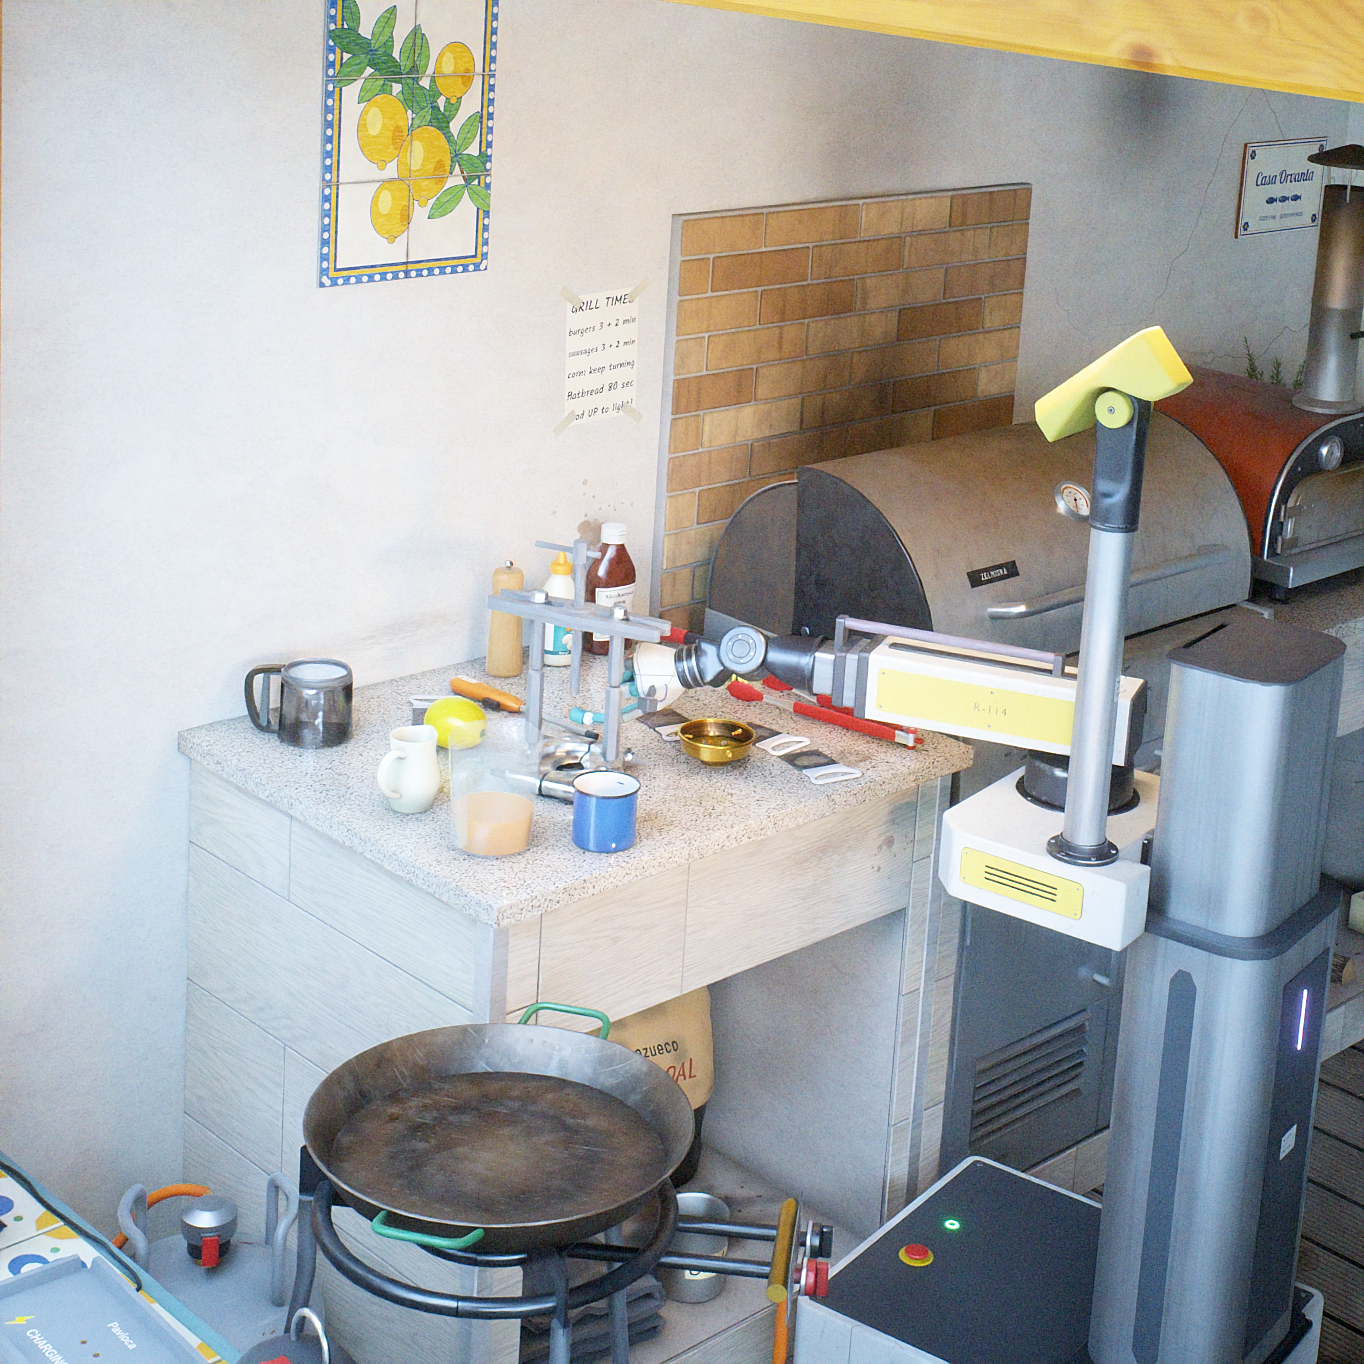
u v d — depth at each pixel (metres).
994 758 3.733
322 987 3.307
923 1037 3.695
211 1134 3.547
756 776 3.442
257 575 3.520
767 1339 3.565
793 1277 2.628
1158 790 3.287
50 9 3.133
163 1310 2.292
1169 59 1.546
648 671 3.378
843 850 3.484
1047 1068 3.957
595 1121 2.734
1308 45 1.474
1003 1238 3.502
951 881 3.128
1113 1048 4.079
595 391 3.915
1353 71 1.454
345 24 3.443
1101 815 3.042
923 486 3.846
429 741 3.228
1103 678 3.002
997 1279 3.402
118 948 3.468
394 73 3.517
